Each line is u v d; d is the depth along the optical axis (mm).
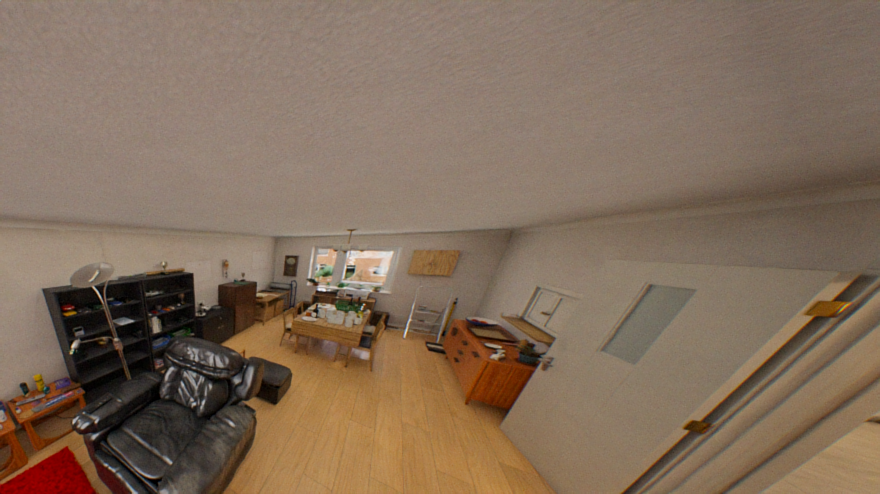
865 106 347
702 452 1024
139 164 573
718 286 1003
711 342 993
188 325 3349
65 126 390
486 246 3457
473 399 2144
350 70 269
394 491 1488
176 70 268
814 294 801
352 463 1681
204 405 1557
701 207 1225
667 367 1104
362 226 2505
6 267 1713
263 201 1061
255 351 3475
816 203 899
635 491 1181
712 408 979
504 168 621
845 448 1778
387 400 2360
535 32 223
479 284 3620
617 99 327
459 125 395
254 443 1856
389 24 214
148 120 373
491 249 3435
